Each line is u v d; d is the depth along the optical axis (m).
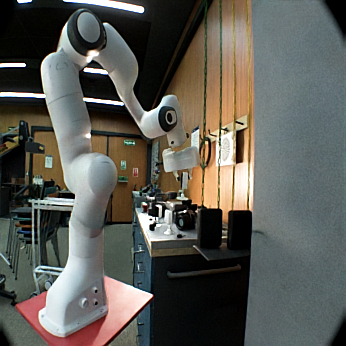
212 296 0.938
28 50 2.755
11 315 1.564
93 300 0.527
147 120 0.793
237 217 0.759
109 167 0.508
